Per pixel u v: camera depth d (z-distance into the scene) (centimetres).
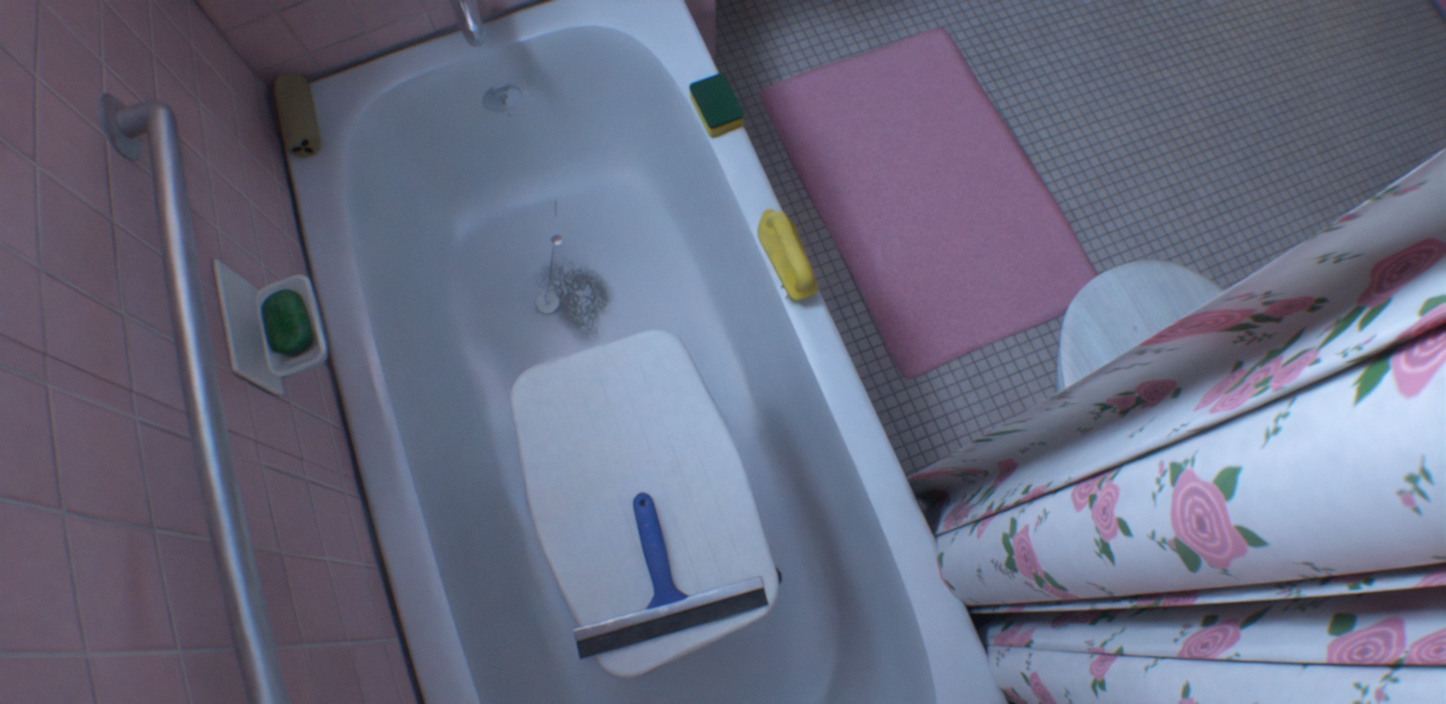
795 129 174.3
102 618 52.3
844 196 169.6
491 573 128.1
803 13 184.7
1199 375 62.5
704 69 134.3
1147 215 170.7
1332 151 177.7
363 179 133.4
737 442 146.7
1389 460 35.2
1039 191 171.0
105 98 74.7
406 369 127.6
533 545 140.1
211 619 65.9
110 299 66.8
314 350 96.2
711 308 153.9
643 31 136.6
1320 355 42.4
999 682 104.5
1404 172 176.9
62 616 48.4
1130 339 116.4
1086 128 177.0
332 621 88.8
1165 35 186.0
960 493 121.0
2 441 48.2
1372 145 178.8
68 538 51.8
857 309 162.7
